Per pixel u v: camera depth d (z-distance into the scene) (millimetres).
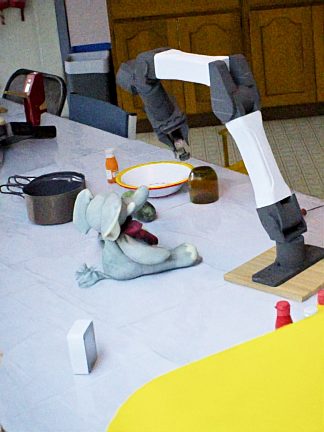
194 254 2260
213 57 2172
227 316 2036
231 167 4077
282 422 644
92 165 3030
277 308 1846
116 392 1787
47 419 1718
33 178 2956
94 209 2185
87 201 2243
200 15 5693
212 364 721
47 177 2688
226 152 4059
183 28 5687
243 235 2429
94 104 3679
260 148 2140
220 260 2300
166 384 700
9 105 3803
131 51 5711
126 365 1876
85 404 1756
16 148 3259
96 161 3064
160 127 2382
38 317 2091
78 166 3031
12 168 3062
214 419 654
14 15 6166
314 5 5721
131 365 1875
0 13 6049
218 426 646
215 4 5658
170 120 2380
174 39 5703
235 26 5710
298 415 651
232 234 2440
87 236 2496
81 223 2266
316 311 1815
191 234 2459
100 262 2338
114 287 2204
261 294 2119
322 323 772
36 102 3473
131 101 5799
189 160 3005
